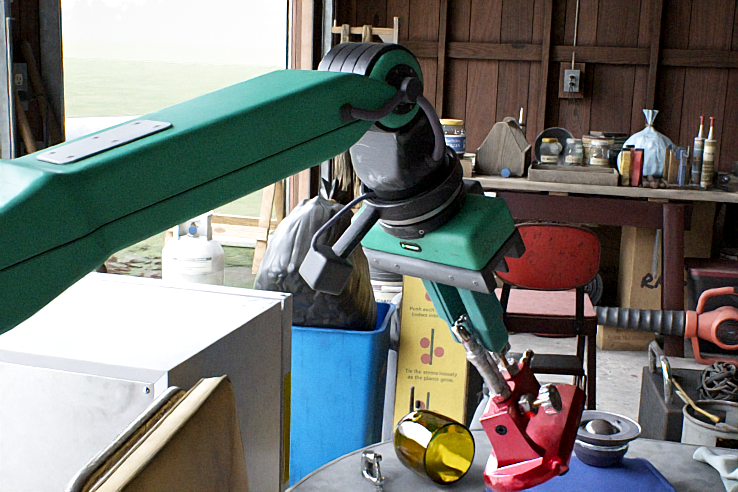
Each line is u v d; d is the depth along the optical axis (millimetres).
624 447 1156
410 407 1832
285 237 2376
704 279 4258
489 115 5840
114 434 1303
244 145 507
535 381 761
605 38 5618
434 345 2462
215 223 6031
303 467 2488
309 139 538
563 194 4404
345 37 4477
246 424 1537
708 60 5479
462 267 640
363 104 562
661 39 5554
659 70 5588
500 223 636
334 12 5791
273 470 1672
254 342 1539
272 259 2340
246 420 1535
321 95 539
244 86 560
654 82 5519
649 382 2865
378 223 672
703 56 5481
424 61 5861
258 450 1596
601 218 4387
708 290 4153
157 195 475
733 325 4088
